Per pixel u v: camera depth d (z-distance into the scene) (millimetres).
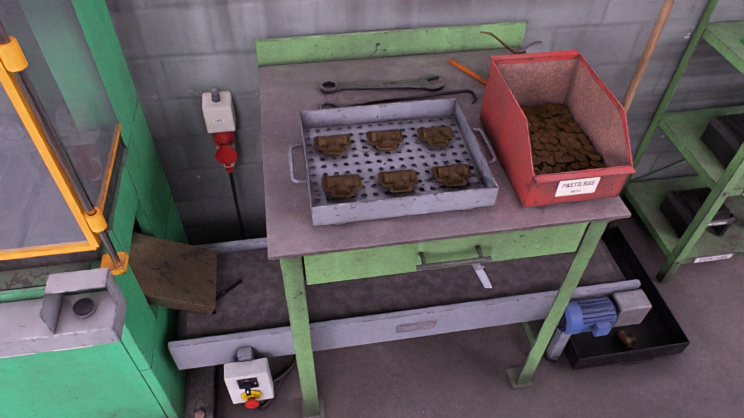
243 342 1556
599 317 1644
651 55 1700
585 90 1294
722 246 2085
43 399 1448
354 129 1353
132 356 1370
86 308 1109
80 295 1156
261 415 1755
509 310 1672
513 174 1221
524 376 1797
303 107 1438
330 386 1826
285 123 1392
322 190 1207
